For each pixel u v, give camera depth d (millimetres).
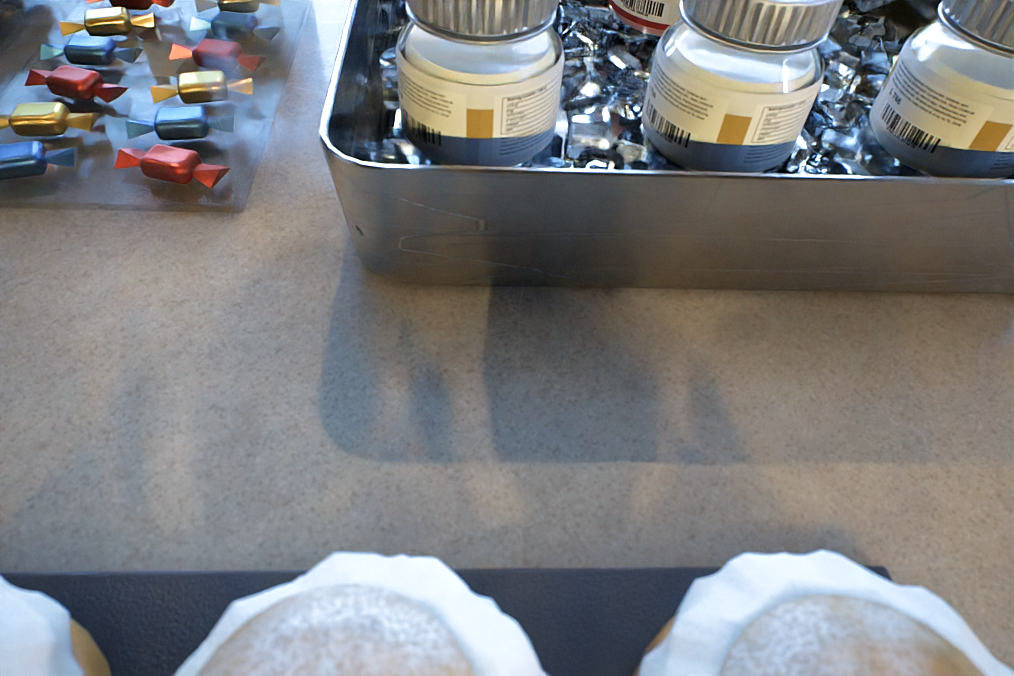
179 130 326
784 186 238
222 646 131
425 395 248
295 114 358
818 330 278
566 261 268
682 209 246
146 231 296
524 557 211
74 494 218
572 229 253
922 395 259
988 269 277
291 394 246
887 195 242
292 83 377
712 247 263
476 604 150
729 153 273
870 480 235
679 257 267
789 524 223
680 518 222
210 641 142
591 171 231
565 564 211
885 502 229
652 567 205
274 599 146
